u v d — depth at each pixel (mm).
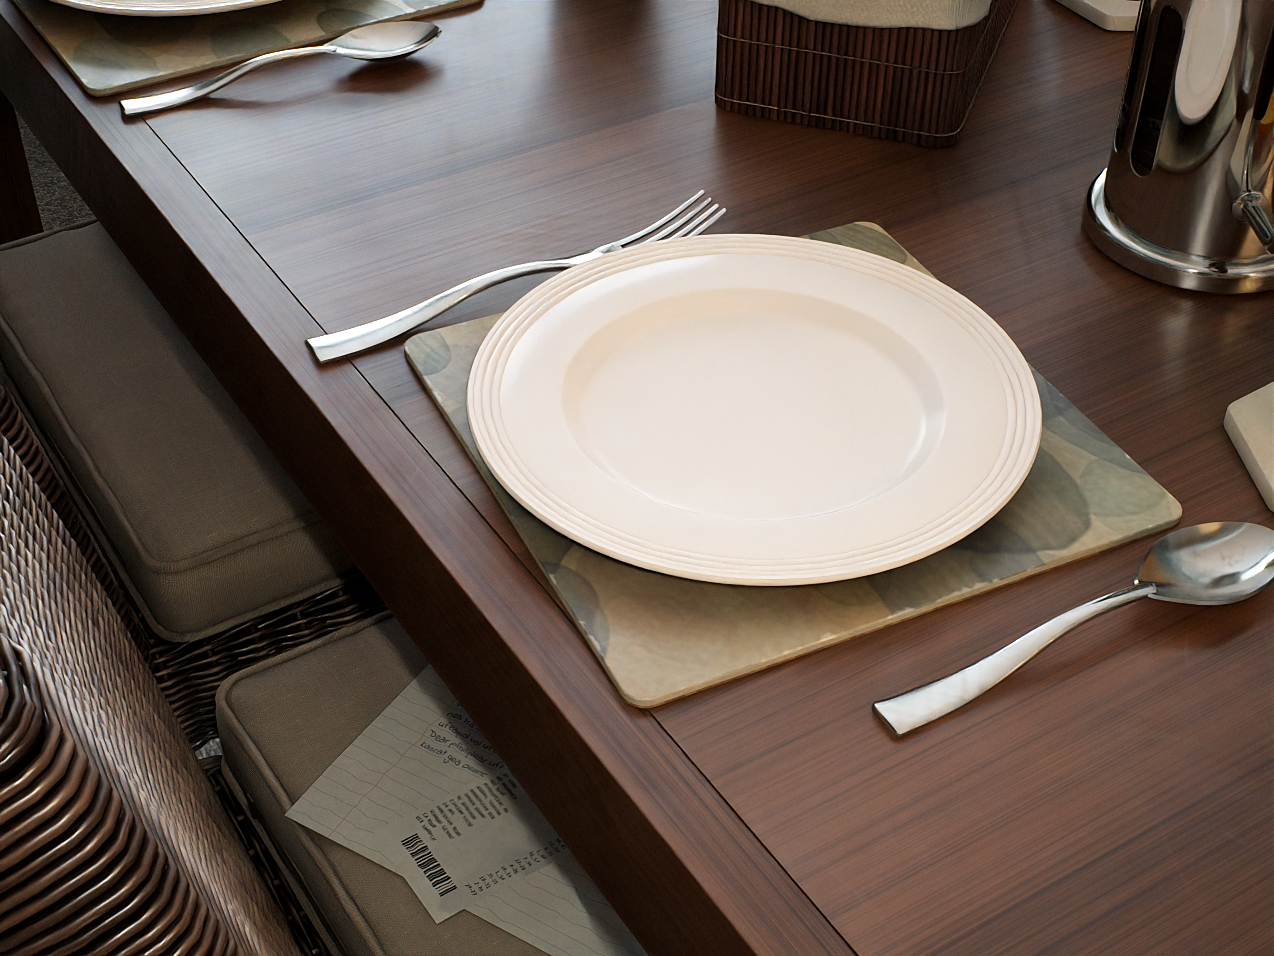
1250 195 790
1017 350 743
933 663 637
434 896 877
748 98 940
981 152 919
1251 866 569
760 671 633
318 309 805
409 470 718
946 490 678
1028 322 802
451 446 730
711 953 573
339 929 895
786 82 928
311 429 768
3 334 1267
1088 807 587
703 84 974
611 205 876
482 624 659
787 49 915
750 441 716
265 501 1107
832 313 777
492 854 897
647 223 864
